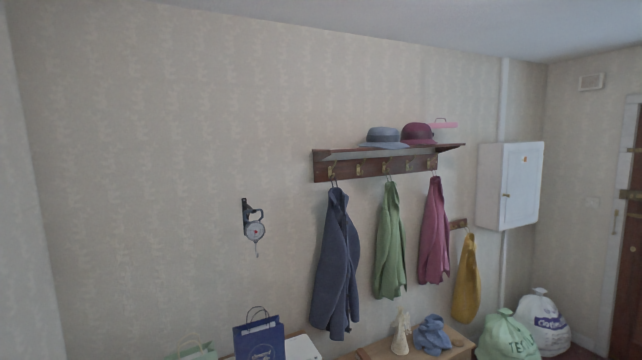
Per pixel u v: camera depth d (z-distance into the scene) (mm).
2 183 896
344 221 1565
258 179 1480
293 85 1503
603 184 2245
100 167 1180
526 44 1910
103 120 1166
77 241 1175
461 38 1751
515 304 2728
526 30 1648
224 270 1457
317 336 1760
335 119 1637
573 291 2488
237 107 1391
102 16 1125
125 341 1296
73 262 1178
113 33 1147
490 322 2266
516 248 2622
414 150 1930
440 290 2220
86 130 1145
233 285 1488
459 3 1282
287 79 1485
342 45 1601
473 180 2239
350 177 1710
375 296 1874
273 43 1431
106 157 1185
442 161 2062
